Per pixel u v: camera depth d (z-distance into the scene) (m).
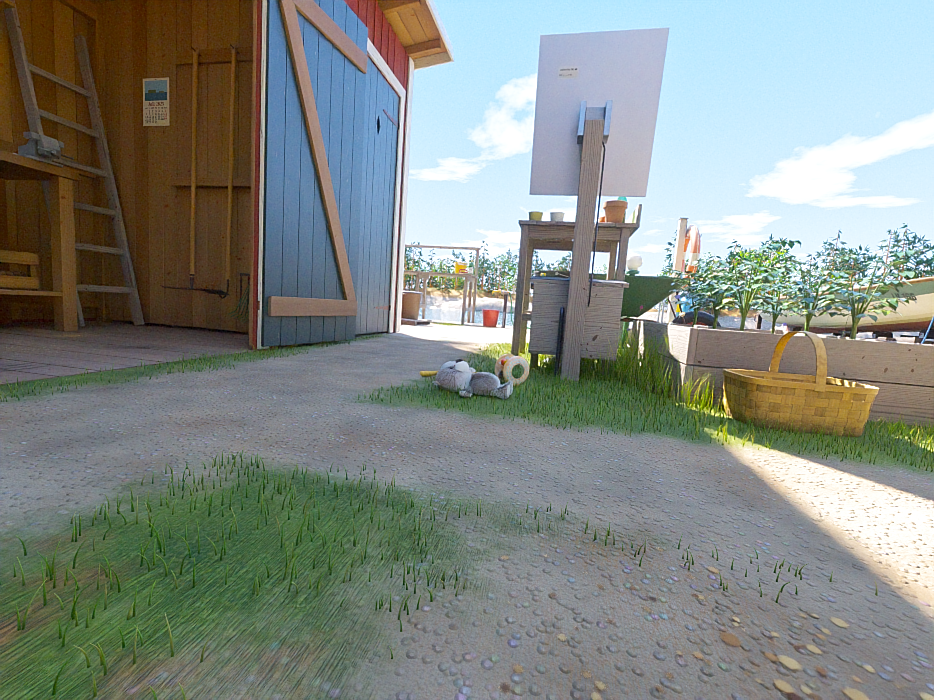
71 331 2.417
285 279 2.267
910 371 1.473
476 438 1.002
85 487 0.637
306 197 2.352
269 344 2.208
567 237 2.390
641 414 1.349
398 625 0.410
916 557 0.603
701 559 0.560
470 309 7.098
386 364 2.037
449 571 0.498
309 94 2.267
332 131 2.498
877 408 1.504
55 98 2.762
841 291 1.613
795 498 0.781
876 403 1.503
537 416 1.248
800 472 0.924
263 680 0.342
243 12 2.669
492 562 0.522
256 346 2.184
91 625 0.385
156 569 0.466
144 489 0.644
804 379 1.464
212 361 1.787
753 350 1.569
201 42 2.749
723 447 1.069
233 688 0.334
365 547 0.534
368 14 2.974
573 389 1.724
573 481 0.788
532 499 0.702
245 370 1.640
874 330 5.329
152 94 2.857
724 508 0.718
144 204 2.955
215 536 0.535
